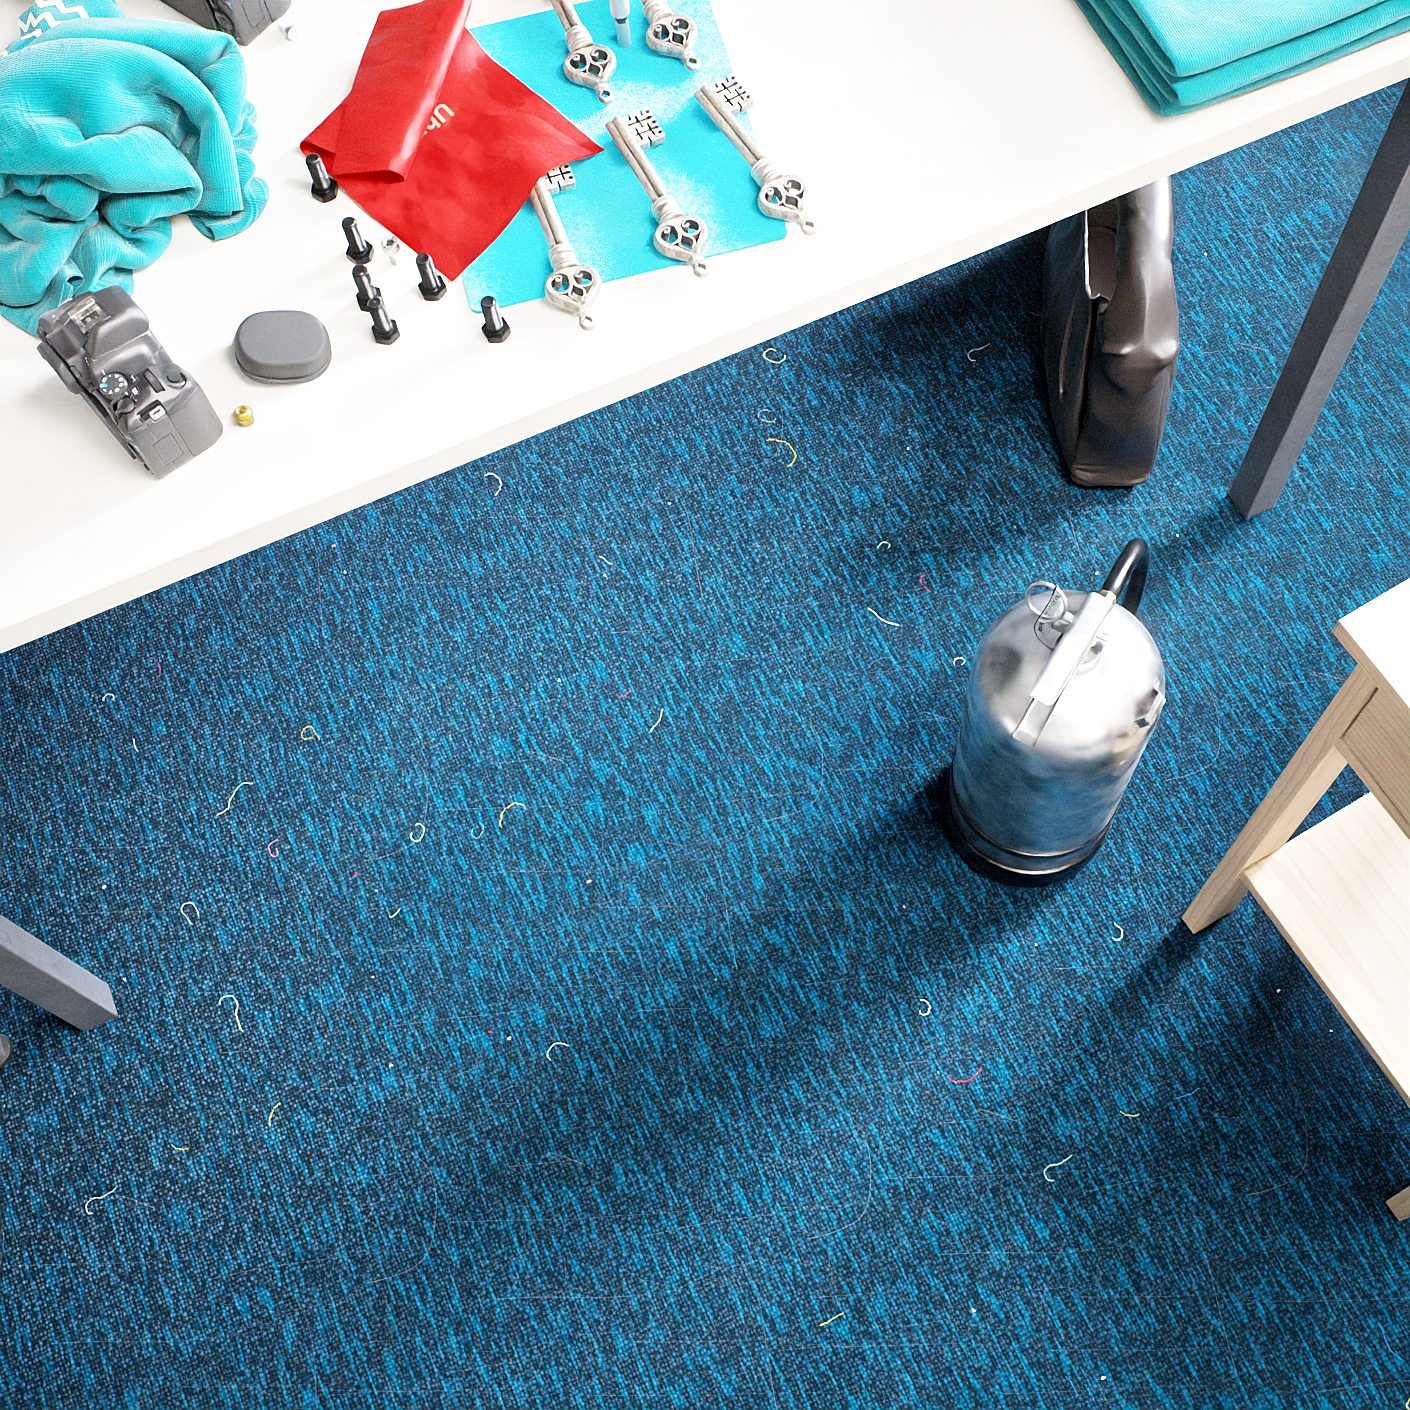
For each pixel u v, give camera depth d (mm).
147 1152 1820
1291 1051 1811
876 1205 1768
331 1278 1763
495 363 1204
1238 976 1844
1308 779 1430
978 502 2079
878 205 1243
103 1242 1786
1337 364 1780
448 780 1968
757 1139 1799
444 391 1197
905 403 2137
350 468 1176
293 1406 1717
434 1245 1771
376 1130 1819
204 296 1237
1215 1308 1717
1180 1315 1716
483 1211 1782
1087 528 2059
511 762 1974
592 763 1969
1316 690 1967
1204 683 1976
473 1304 1747
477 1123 1817
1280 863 1660
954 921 1880
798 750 1965
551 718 1993
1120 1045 1821
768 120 1277
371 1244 1774
